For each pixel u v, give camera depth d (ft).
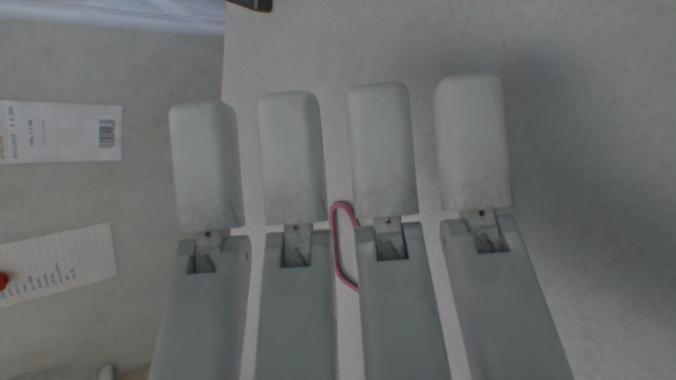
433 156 0.545
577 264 0.418
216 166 0.286
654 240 0.362
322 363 0.232
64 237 1.763
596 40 0.375
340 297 0.769
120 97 1.625
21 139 1.494
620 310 0.392
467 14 0.474
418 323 0.240
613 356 0.403
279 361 0.235
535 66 0.422
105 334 2.141
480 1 0.459
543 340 0.227
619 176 0.376
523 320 0.235
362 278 0.264
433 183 0.551
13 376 1.945
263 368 0.234
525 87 0.433
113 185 1.781
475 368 0.239
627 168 0.371
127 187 1.823
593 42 0.377
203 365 0.238
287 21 0.774
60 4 1.492
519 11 0.427
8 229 1.618
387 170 0.278
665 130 0.345
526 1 0.419
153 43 1.600
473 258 0.262
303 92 0.285
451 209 0.281
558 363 0.219
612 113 0.374
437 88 0.286
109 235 1.881
